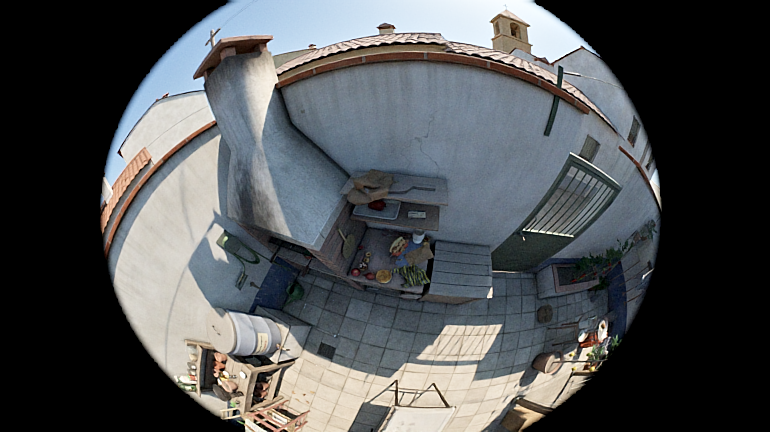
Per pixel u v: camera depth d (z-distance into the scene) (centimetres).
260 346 69.1
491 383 63.0
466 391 65.3
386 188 77.1
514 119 45.9
